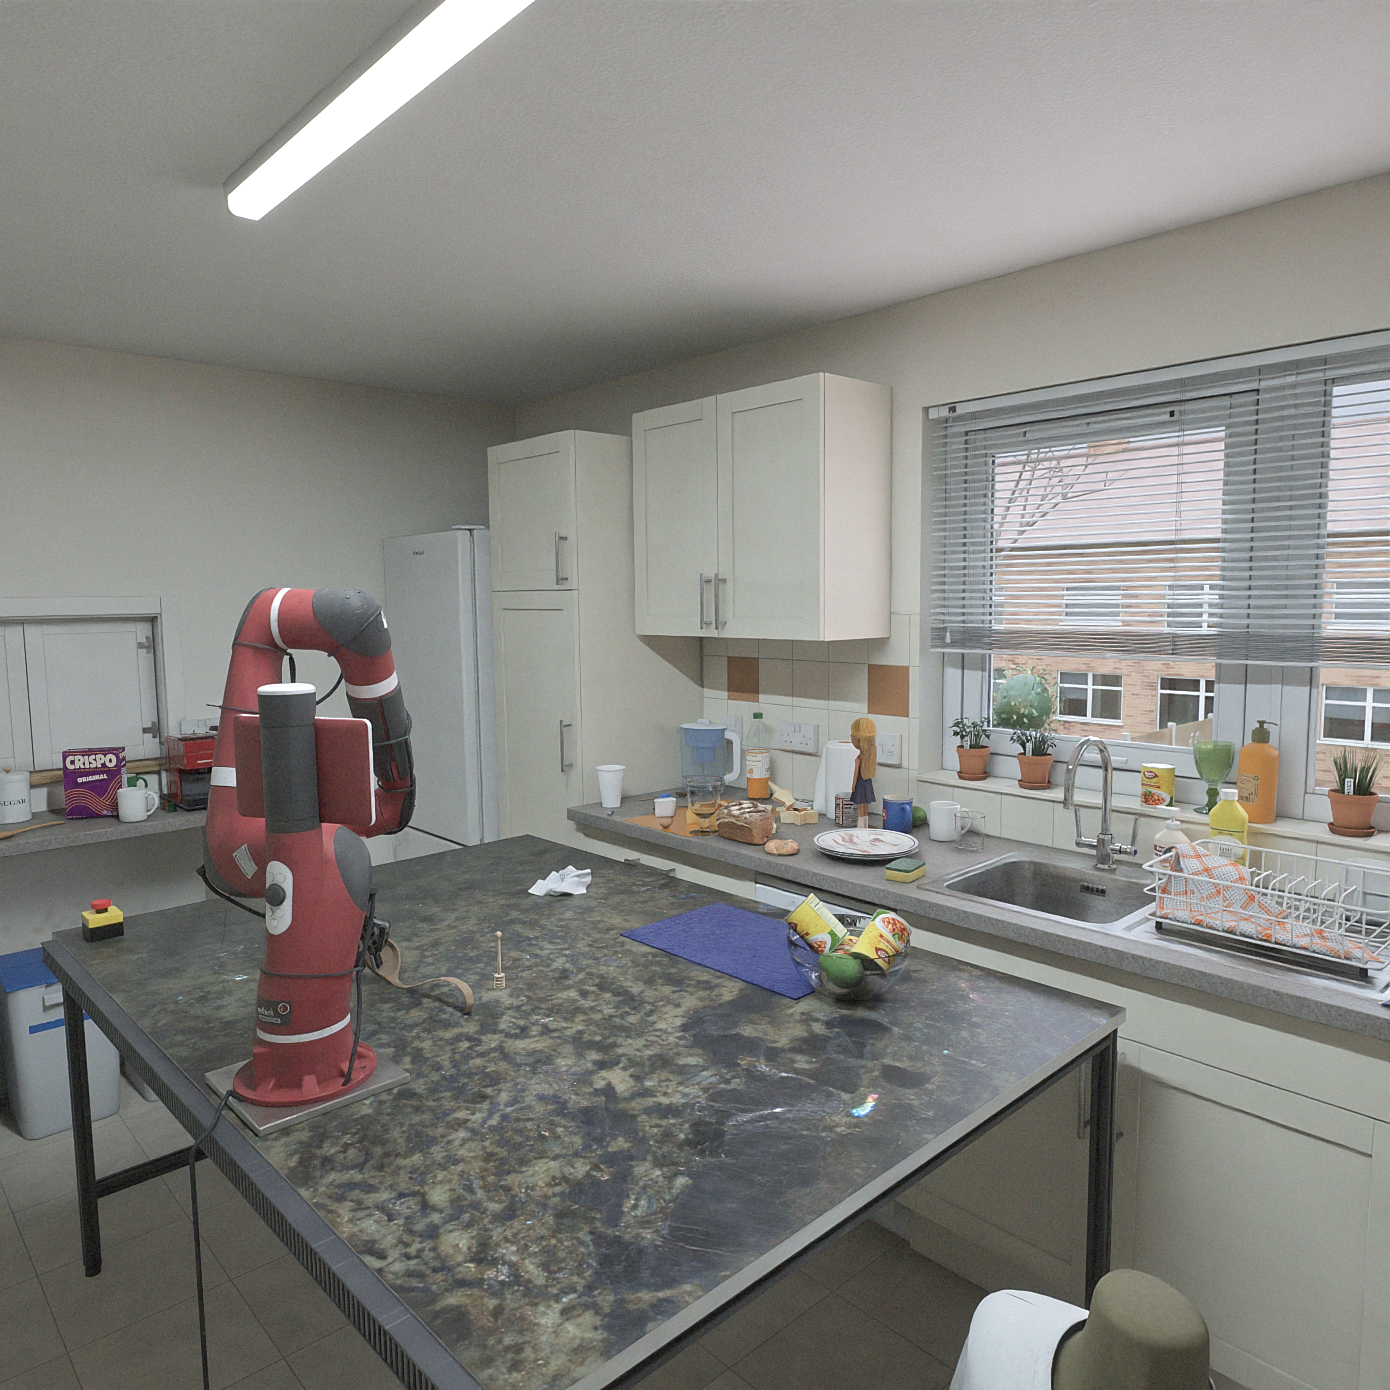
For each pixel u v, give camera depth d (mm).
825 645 3148
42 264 2438
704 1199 1252
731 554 2971
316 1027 1502
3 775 3056
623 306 2853
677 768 3529
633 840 3001
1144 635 2436
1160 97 1674
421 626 3740
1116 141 1837
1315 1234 1705
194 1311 2239
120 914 2257
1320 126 1787
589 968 2030
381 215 2151
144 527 3390
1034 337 2560
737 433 2926
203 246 2327
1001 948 2103
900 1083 1541
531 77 1585
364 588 3926
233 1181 1377
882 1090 1520
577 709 3221
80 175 1931
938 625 2859
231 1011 1840
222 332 3079
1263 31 1479
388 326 3034
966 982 1935
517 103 1669
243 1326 2191
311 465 3755
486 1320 1047
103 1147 2915
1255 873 2078
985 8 1412
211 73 1562
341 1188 1284
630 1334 1025
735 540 2965
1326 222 2072
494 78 1587
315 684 3819
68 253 2363
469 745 3575
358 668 1698
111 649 3411
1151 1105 1899
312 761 1505
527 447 3310
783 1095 1508
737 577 2971
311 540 3773
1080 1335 1097
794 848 2579
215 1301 2270
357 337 3158
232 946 2184
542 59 1532
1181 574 2363
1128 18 1441
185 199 2052
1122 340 2397
